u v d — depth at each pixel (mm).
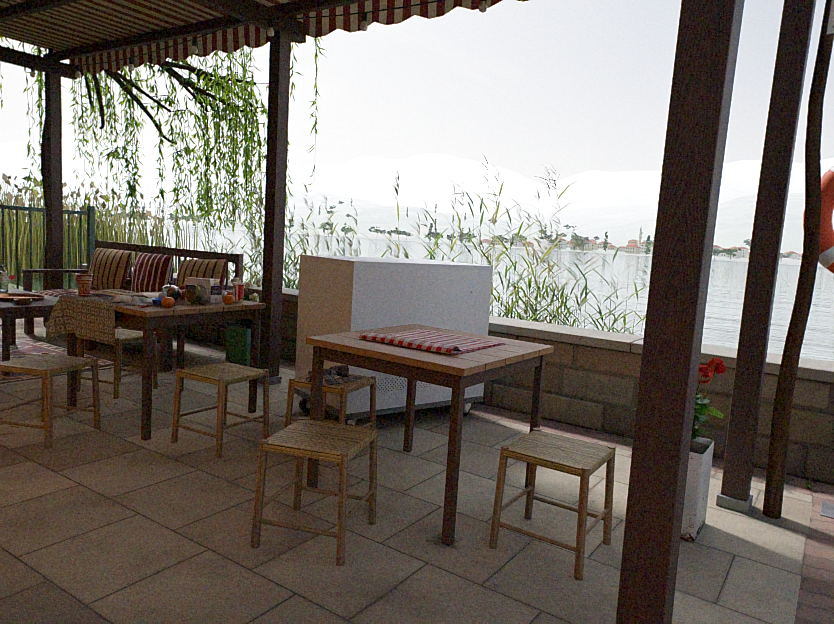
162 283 5257
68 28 5060
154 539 2115
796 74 2468
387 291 3303
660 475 1353
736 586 2058
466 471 2906
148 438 3067
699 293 1293
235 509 2370
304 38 4227
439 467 2935
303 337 3632
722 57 1242
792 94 2479
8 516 2225
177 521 2250
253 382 3592
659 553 1364
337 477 2738
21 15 4517
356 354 2396
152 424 3309
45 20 4907
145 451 2915
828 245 2546
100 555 1999
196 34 4632
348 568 2001
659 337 1337
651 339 1346
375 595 1862
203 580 1888
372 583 1924
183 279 5115
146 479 2600
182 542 2105
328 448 2043
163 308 3095
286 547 2109
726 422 3293
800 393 3107
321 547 2123
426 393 3553
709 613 1892
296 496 2380
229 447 3031
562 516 2490
